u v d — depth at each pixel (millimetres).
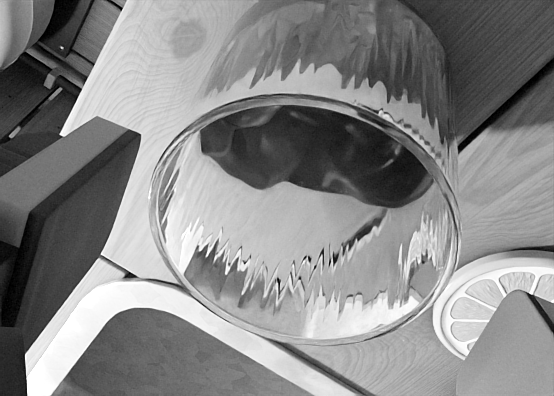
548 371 80
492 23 207
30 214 56
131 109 255
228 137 191
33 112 1154
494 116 234
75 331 348
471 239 263
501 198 248
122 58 241
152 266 309
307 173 232
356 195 226
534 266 256
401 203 206
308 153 227
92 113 259
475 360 100
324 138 223
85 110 259
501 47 212
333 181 231
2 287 57
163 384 651
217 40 229
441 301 278
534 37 208
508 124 228
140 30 232
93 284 326
